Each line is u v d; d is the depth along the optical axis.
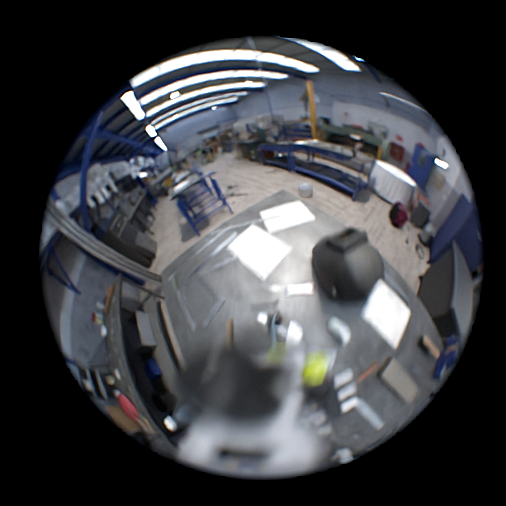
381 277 0.273
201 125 9.992
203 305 0.543
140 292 1.837
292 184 2.576
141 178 3.656
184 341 0.456
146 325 1.076
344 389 0.231
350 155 1.407
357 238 0.309
